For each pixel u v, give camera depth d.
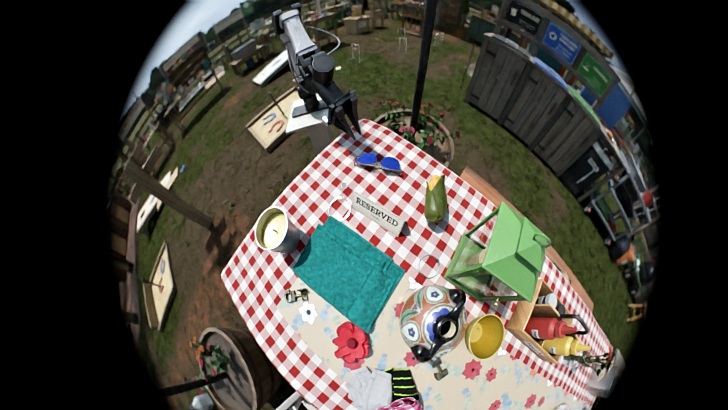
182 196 1.371
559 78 0.851
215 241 1.167
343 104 0.390
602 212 1.077
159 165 1.769
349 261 0.406
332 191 0.494
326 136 0.761
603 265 1.015
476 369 0.312
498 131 1.672
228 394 0.435
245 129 1.721
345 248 0.418
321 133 0.737
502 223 0.250
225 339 0.576
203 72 1.719
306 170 0.517
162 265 0.965
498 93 1.429
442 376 0.296
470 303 0.382
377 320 0.370
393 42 2.718
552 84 0.872
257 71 2.584
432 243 0.440
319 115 0.628
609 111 0.695
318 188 0.498
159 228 1.178
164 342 0.613
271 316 0.362
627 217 0.674
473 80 1.545
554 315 0.248
